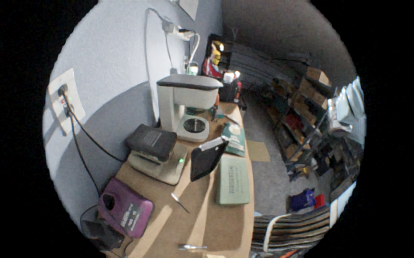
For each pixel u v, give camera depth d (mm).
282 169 1217
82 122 78
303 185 867
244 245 85
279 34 1120
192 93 271
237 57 4290
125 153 251
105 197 81
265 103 2906
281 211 627
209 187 230
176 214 156
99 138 137
